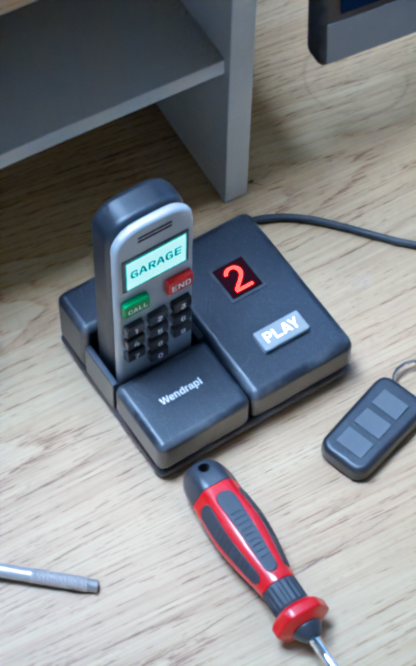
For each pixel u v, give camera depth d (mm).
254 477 1072
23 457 1076
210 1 1044
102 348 1064
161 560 1044
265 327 1077
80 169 1183
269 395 1065
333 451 1066
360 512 1061
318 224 1160
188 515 1059
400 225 1165
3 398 1096
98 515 1058
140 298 1003
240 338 1077
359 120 1207
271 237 1158
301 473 1074
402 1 1103
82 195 1172
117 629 1022
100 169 1183
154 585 1036
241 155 1138
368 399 1083
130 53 1064
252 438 1085
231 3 1018
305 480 1071
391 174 1185
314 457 1079
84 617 1025
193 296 1092
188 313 1043
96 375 1079
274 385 1063
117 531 1053
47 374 1105
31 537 1050
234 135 1118
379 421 1075
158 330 1037
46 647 1015
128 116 1205
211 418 1051
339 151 1194
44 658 1012
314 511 1061
